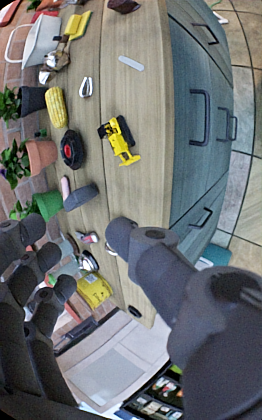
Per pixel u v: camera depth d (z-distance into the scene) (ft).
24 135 1.518
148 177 0.834
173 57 0.608
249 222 3.138
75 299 3.175
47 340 0.167
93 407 2.081
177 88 0.741
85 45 0.638
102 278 1.967
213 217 2.708
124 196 1.021
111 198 1.122
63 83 0.963
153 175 0.807
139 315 1.721
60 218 2.188
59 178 1.645
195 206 1.578
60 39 0.630
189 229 1.664
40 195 1.619
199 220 1.902
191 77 0.814
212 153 1.576
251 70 1.604
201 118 1.109
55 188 1.860
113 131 0.781
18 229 0.193
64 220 2.081
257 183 2.705
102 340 5.564
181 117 0.869
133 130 0.765
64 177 1.425
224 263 3.391
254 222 3.044
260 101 1.884
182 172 1.096
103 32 0.511
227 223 3.567
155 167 0.778
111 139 0.787
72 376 3.478
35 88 1.016
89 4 0.336
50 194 1.700
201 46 0.813
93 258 1.839
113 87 0.708
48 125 1.402
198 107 1.016
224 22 1.035
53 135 1.391
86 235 1.561
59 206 1.778
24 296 0.178
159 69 0.512
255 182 2.730
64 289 0.270
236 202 3.218
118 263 1.480
